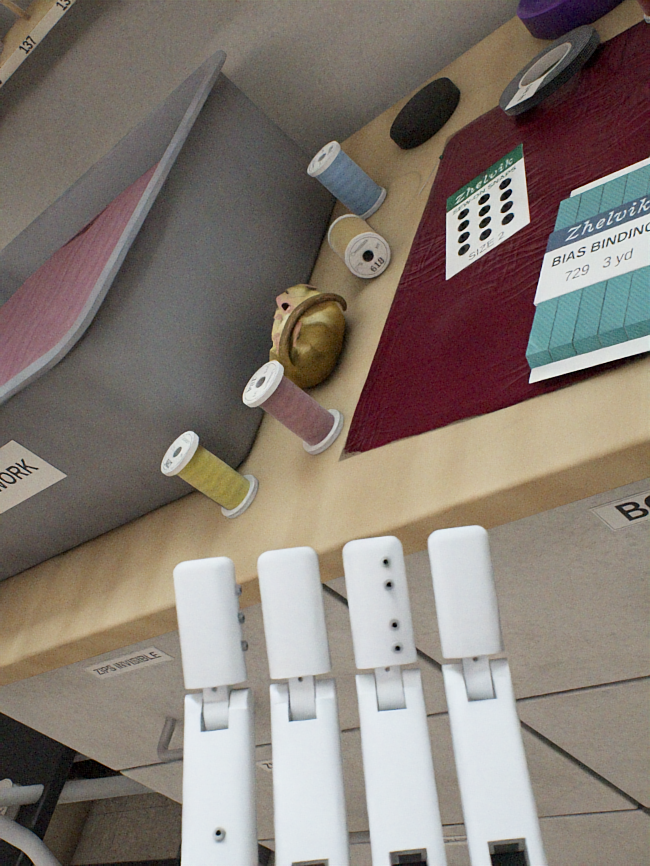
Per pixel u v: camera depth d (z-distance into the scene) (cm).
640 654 56.4
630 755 66.9
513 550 51.1
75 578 75.0
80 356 59.5
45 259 97.5
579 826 79.2
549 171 58.2
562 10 65.2
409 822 21.0
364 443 55.6
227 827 21.4
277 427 64.8
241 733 22.7
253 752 23.1
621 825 77.1
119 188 88.2
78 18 88.5
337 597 59.5
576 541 49.3
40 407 64.1
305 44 85.6
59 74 93.6
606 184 49.1
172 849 220.8
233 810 21.6
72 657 71.5
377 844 20.8
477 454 47.5
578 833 80.5
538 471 43.6
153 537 69.0
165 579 63.9
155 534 69.0
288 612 23.2
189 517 66.6
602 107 57.9
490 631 22.8
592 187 50.8
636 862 82.7
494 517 46.6
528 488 44.3
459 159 68.2
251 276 70.5
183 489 67.9
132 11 86.8
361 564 23.2
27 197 106.8
